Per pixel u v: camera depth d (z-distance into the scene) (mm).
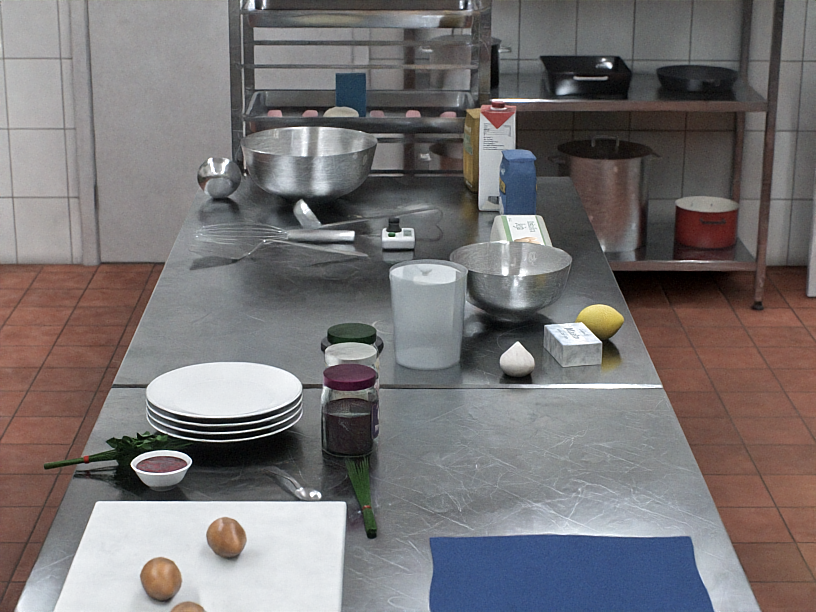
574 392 2418
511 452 2207
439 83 5581
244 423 2181
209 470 2145
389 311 2770
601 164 5594
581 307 2796
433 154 5670
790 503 4174
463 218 3337
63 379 4984
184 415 2181
